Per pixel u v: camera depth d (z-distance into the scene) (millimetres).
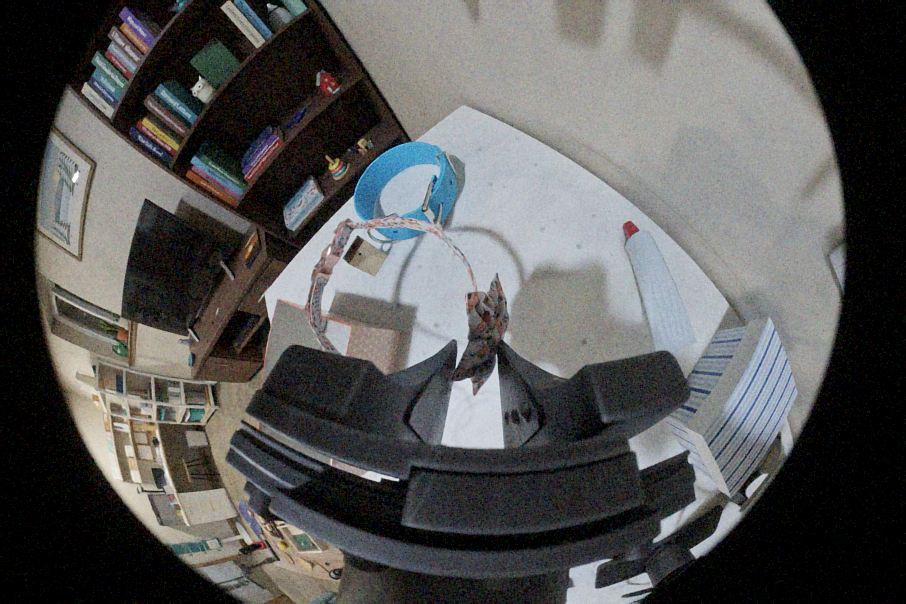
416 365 84
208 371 925
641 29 85
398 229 295
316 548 309
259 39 409
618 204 238
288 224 982
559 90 222
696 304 156
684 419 91
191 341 969
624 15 87
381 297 307
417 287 294
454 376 105
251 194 917
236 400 1307
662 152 156
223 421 1280
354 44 580
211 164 565
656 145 158
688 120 106
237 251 994
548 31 162
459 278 279
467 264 149
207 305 983
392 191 379
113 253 401
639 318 184
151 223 492
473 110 395
